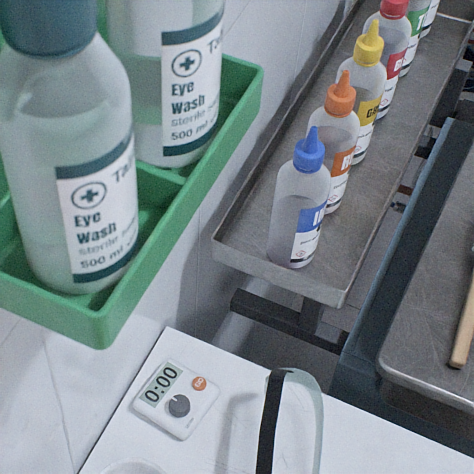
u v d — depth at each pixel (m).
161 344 0.961
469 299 0.923
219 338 1.337
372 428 0.900
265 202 0.978
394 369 0.898
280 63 1.027
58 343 0.687
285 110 1.154
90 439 0.877
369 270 2.119
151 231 0.521
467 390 0.884
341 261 0.927
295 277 0.883
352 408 0.914
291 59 1.073
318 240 0.945
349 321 2.027
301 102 1.069
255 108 0.572
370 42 0.888
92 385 0.814
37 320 0.476
